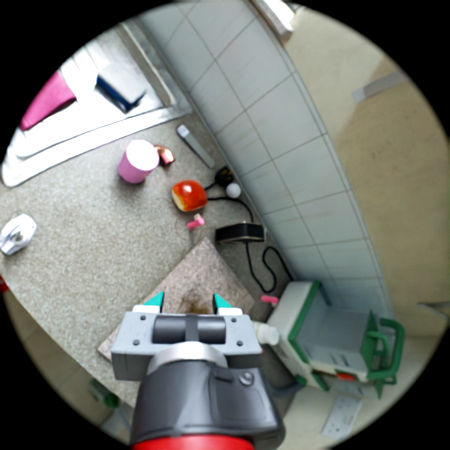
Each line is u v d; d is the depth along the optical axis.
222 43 0.453
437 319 0.533
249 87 0.487
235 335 0.200
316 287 0.635
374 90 0.341
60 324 0.326
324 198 0.548
